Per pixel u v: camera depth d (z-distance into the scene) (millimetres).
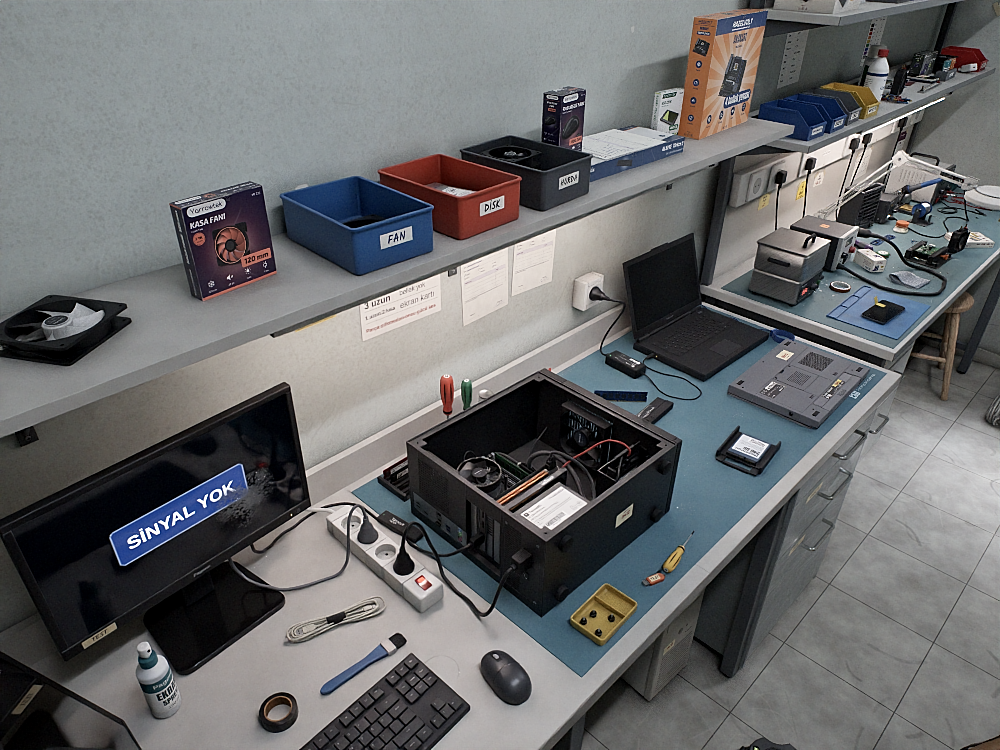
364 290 1058
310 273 1088
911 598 2386
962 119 3325
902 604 2365
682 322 2140
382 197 1214
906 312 2231
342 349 1423
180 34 991
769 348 2063
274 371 1326
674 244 2095
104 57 936
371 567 1350
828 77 2549
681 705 2055
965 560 2530
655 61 1788
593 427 1562
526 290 1773
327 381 1427
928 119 3420
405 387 1598
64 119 931
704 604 2132
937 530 2653
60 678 1159
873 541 2603
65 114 930
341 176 1265
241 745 1069
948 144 3402
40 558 976
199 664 1172
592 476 1582
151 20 959
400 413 1620
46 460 1088
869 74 2340
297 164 1195
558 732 1097
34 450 1069
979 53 3014
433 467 1341
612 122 1759
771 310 2251
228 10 1023
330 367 1419
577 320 1995
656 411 1765
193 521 1152
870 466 2959
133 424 1166
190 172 1074
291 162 1186
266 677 1164
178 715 1108
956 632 2274
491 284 1669
